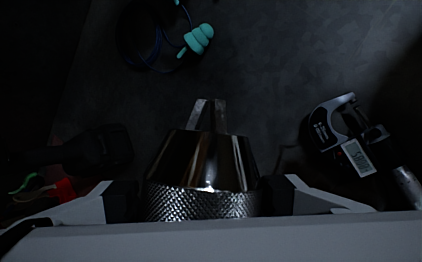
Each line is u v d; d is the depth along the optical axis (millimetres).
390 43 210
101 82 382
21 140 428
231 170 81
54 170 469
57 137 453
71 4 351
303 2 237
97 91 389
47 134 463
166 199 79
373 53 217
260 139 275
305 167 255
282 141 264
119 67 361
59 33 364
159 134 342
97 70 383
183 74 311
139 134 359
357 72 224
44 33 348
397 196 222
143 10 327
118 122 376
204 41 269
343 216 53
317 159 250
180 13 302
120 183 94
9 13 303
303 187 87
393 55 211
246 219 53
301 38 242
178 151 83
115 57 362
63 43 378
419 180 213
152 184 83
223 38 280
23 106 392
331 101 224
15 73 352
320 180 250
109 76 372
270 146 271
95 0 366
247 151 90
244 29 267
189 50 280
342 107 233
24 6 310
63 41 376
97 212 82
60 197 452
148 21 326
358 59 223
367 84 222
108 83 375
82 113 413
